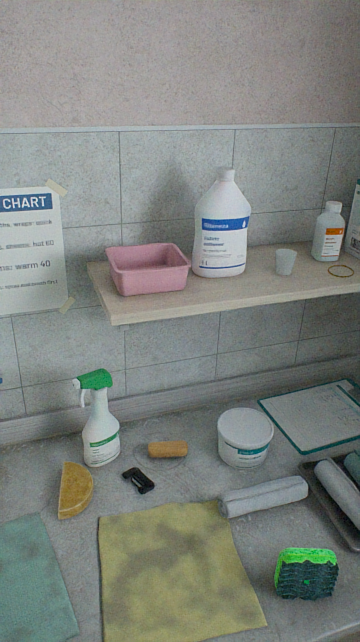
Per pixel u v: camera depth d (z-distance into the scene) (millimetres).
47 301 1090
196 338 1276
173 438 1256
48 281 1069
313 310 1365
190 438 1258
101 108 942
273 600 899
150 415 1326
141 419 1315
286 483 1072
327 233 1089
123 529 1013
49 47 867
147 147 1004
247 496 1040
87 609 873
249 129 1058
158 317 907
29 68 872
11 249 1010
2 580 910
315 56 1031
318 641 850
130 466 1169
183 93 979
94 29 877
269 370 1410
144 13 891
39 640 821
